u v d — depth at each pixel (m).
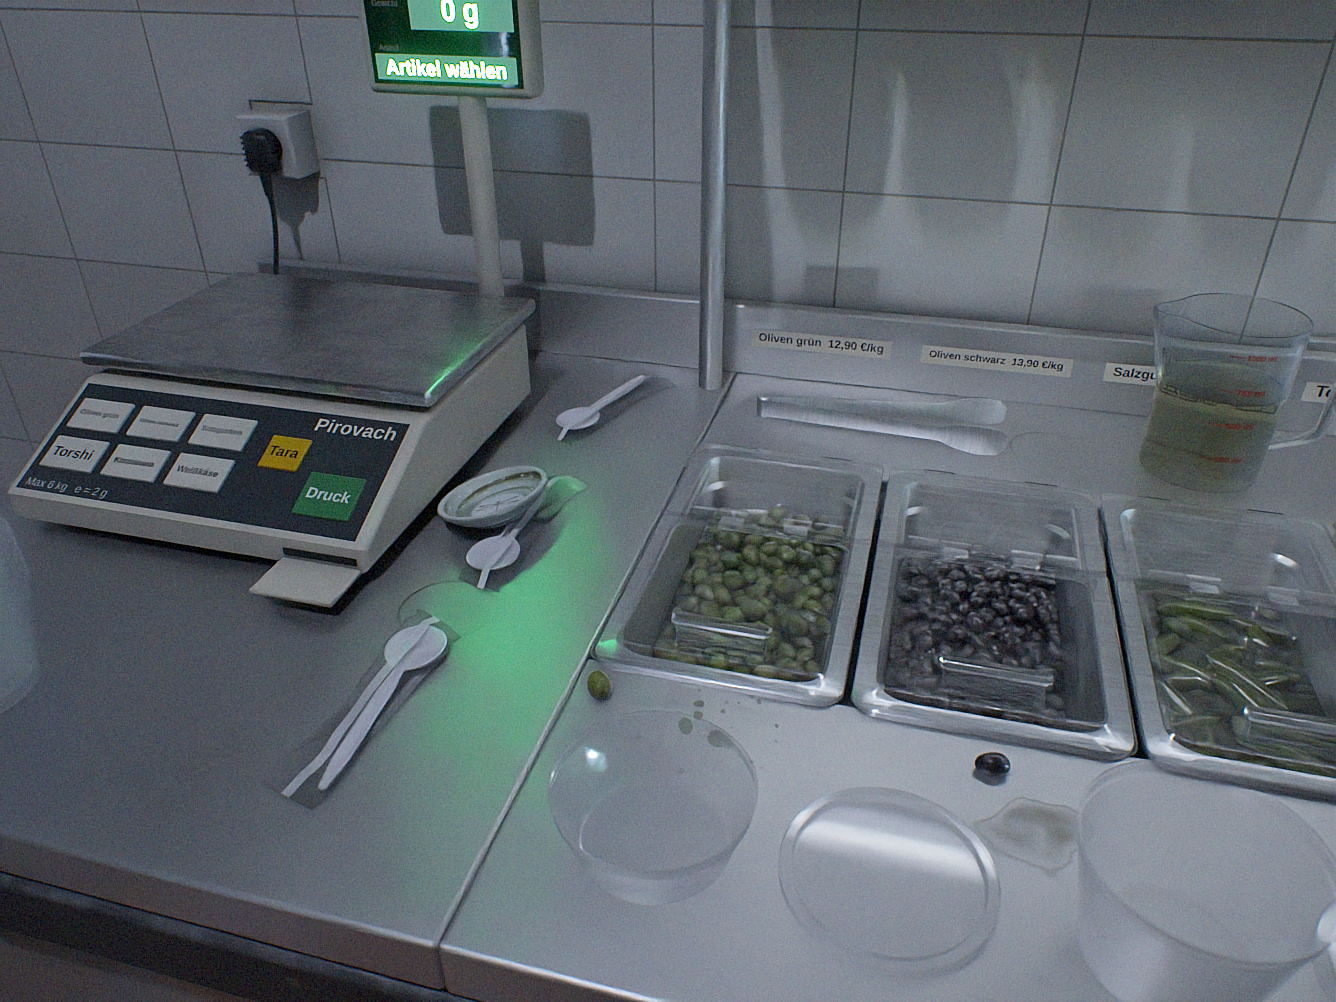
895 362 1.063
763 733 0.641
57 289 1.358
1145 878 0.545
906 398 1.061
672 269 1.106
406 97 1.087
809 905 0.532
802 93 0.977
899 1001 0.486
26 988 0.702
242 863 0.557
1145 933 0.517
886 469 0.932
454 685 0.681
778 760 0.621
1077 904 0.532
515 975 0.505
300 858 0.560
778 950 0.510
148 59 1.147
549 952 0.509
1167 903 0.532
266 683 0.684
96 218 1.281
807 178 1.017
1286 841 0.566
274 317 0.966
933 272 1.031
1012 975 0.497
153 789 0.604
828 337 1.068
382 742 0.636
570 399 1.064
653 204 1.074
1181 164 0.920
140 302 1.331
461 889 0.543
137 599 0.767
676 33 0.980
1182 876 0.546
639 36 0.991
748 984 0.494
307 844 0.568
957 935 0.516
